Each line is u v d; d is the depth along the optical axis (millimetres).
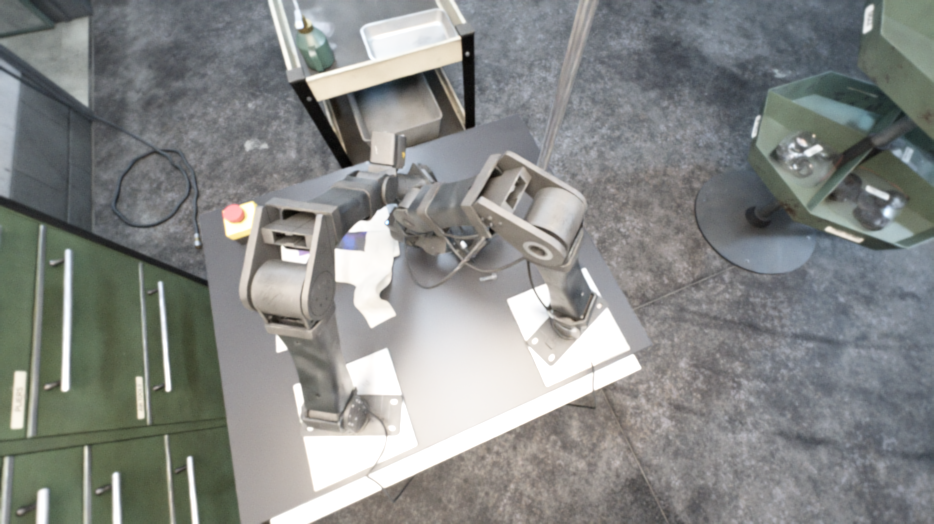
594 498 1271
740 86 2015
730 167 1808
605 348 710
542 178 393
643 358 1453
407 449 641
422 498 1267
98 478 742
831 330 1502
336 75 865
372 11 1030
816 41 2156
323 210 394
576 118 1919
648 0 2286
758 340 1484
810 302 1547
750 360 1454
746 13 2246
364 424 640
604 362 711
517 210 838
